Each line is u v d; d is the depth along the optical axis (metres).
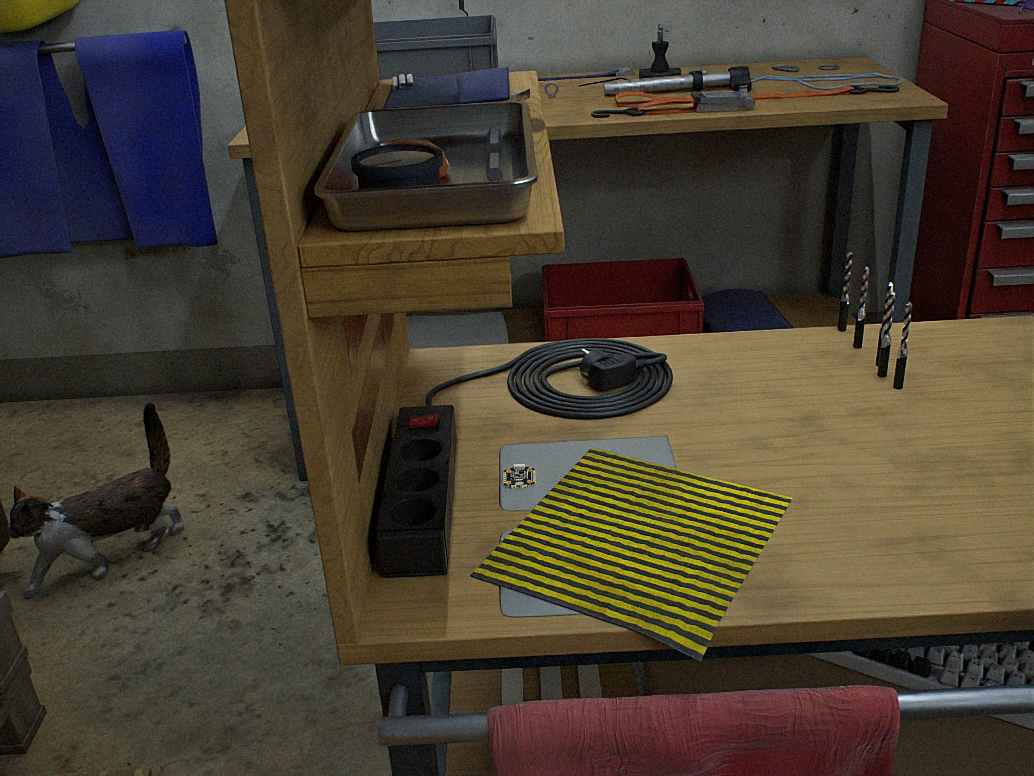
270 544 2.335
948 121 2.425
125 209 2.634
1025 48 2.150
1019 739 0.970
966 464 0.959
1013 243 2.334
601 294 2.747
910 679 1.026
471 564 0.867
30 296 2.876
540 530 0.901
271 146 0.608
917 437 1.006
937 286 2.545
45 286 2.862
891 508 0.904
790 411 1.064
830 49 2.588
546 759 0.776
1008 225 2.297
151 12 2.528
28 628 2.119
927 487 0.930
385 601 0.831
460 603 0.823
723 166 2.726
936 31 2.464
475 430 1.065
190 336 2.939
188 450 2.727
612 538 0.885
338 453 0.746
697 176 2.738
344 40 0.873
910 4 2.539
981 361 1.138
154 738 1.834
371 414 0.913
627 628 0.787
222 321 2.919
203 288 2.871
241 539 2.358
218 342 2.949
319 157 0.734
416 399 1.132
